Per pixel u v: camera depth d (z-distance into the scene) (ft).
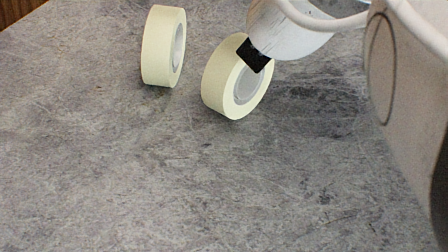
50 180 2.014
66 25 2.446
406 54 0.856
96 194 1.986
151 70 2.171
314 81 2.305
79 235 1.898
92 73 2.298
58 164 2.052
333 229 1.934
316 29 1.344
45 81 2.268
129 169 2.047
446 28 0.814
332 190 2.019
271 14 1.872
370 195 2.012
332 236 1.919
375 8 0.936
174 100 2.231
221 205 1.974
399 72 0.866
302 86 2.288
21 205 1.956
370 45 0.934
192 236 1.905
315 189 2.020
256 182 2.030
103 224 1.922
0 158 2.060
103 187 2.003
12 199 1.968
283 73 2.325
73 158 2.068
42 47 2.371
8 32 2.413
